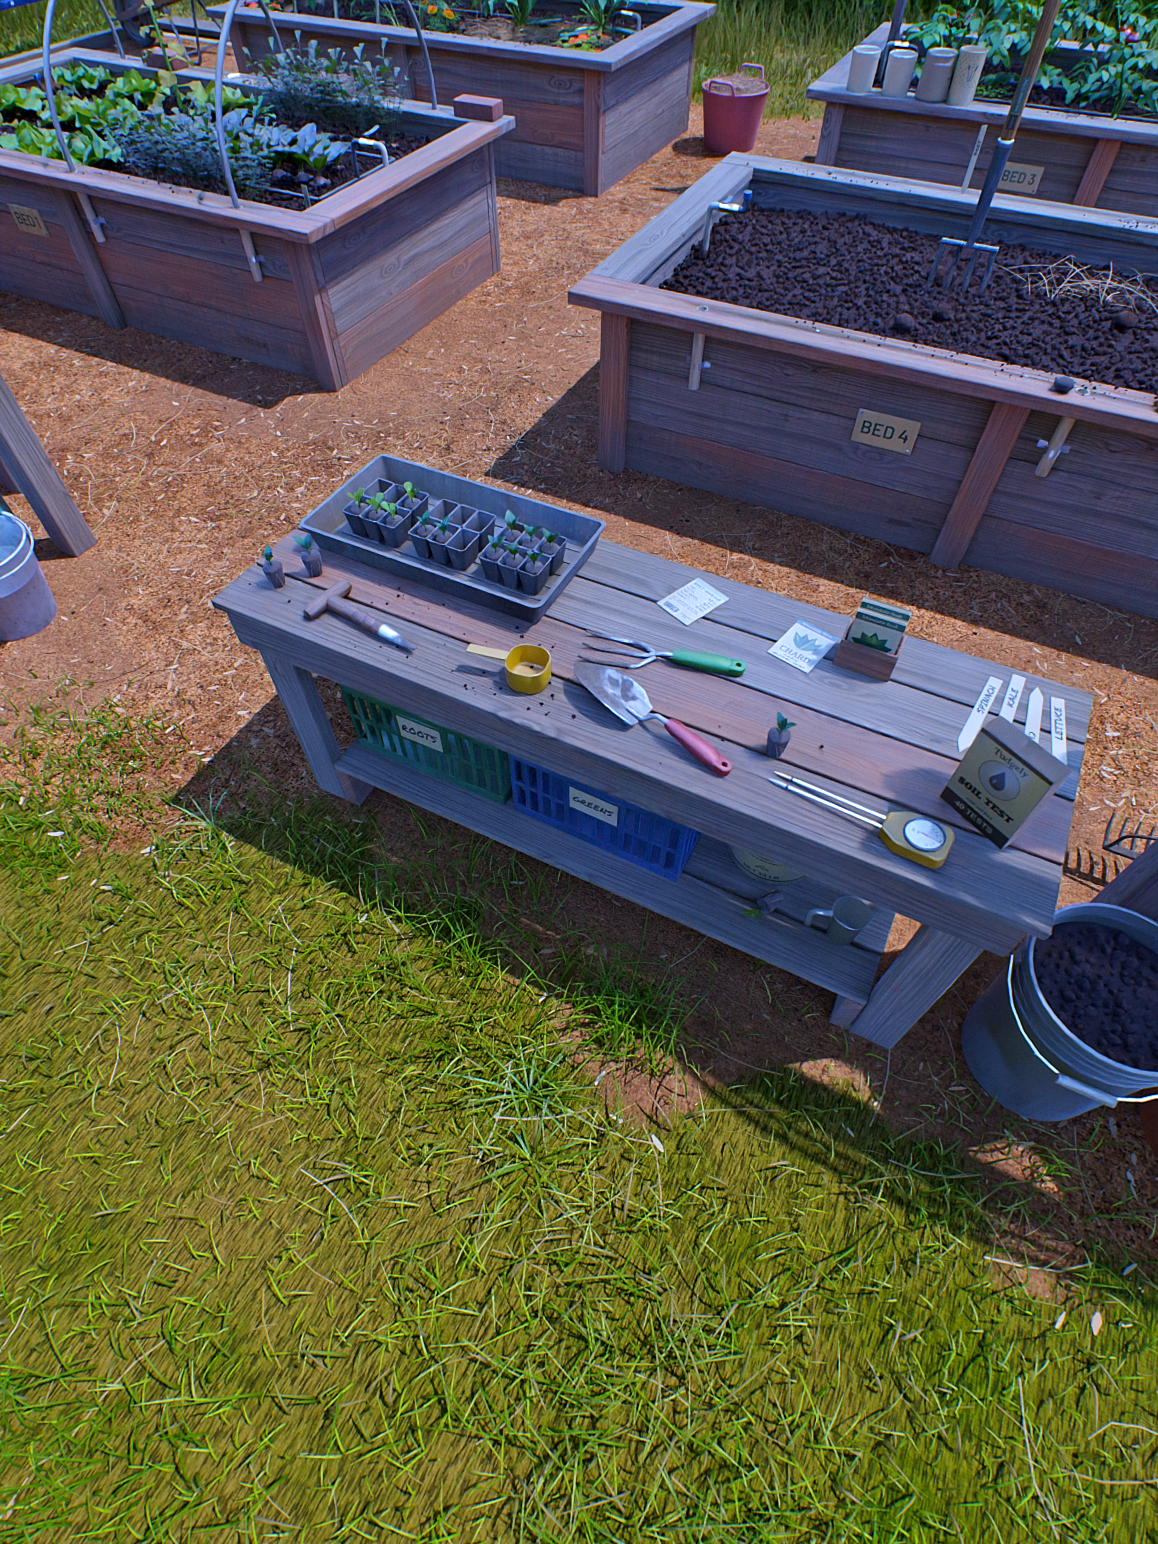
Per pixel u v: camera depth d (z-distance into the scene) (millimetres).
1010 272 2743
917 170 3769
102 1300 1359
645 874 1727
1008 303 2594
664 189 4533
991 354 2426
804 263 2844
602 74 4064
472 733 1471
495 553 1549
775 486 2675
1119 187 3495
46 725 2165
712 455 2700
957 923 1216
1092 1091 1325
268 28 4670
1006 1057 1485
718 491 2789
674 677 1425
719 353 2443
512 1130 1517
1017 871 1187
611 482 2844
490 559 1543
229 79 3795
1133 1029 1341
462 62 4329
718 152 4888
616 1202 1483
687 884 1712
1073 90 3774
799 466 2585
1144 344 2402
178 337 3473
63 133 3551
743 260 2812
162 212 3031
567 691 1406
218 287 3167
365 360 3300
